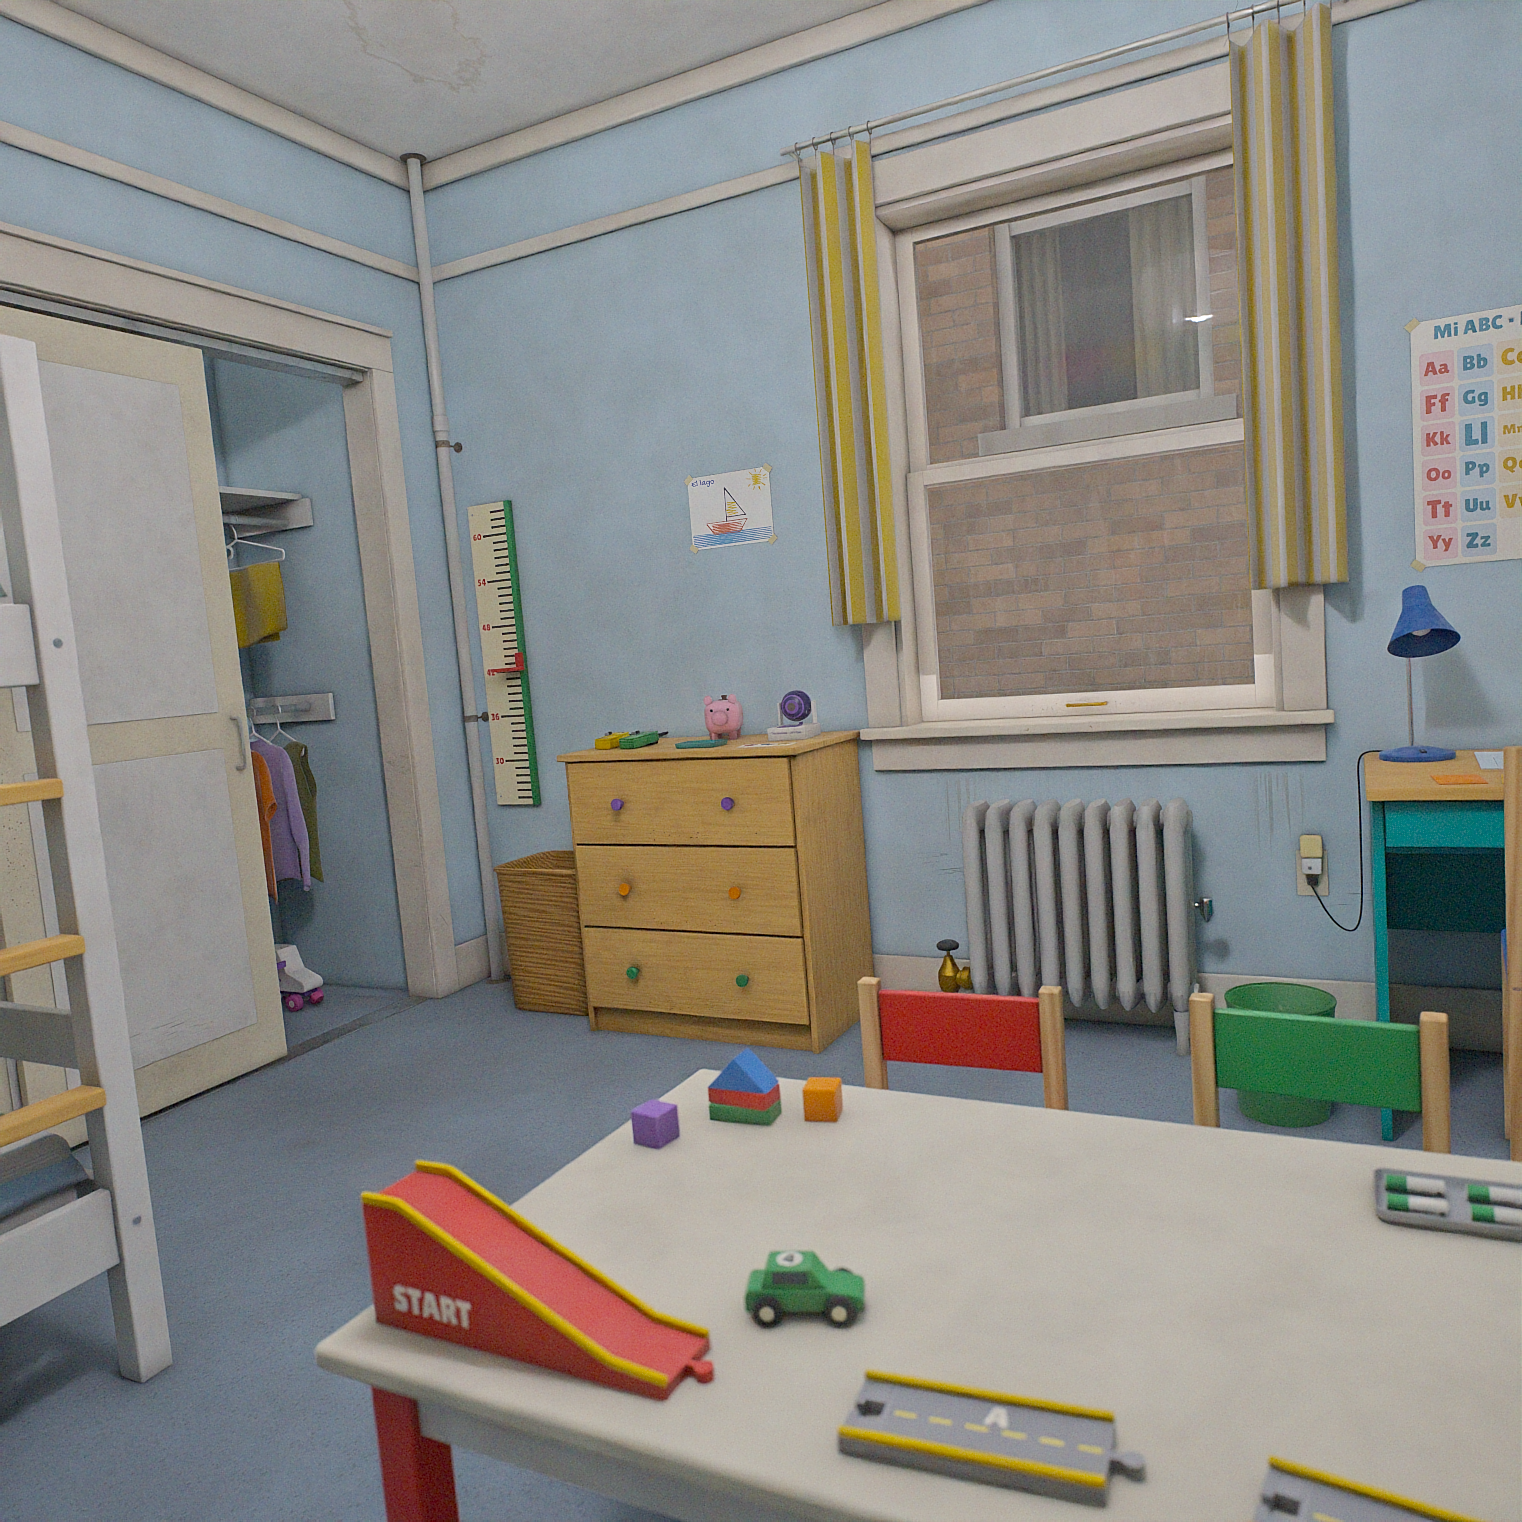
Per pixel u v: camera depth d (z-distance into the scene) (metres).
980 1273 1.004
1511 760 1.887
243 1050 3.190
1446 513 2.611
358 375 3.617
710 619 3.514
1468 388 2.564
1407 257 2.588
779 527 3.372
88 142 2.836
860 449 3.148
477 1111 2.817
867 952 3.338
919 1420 0.804
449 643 3.919
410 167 3.708
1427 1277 0.946
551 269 3.623
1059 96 2.862
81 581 2.815
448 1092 2.960
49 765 1.724
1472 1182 1.072
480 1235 0.974
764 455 3.366
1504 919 2.603
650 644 3.623
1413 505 2.640
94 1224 1.760
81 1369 1.862
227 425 4.010
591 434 3.629
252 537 4.020
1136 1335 0.900
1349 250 2.637
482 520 3.846
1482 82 2.488
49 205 2.746
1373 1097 1.392
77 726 1.745
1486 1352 0.847
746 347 3.351
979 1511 0.733
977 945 3.020
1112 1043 2.936
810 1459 0.792
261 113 3.258
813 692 3.386
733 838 3.045
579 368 3.620
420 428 3.824
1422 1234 1.010
